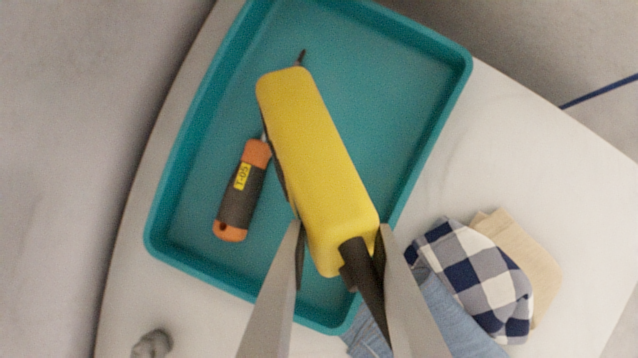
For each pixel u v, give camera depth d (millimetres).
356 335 390
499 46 459
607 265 448
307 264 366
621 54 352
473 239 358
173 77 307
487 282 358
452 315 363
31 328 216
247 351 97
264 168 326
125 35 208
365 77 342
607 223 436
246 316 364
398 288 140
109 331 327
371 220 169
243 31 284
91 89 202
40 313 226
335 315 375
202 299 350
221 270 334
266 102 174
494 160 391
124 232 315
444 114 332
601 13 304
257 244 350
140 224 318
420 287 352
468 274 362
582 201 423
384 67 344
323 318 360
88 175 243
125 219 313
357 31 330
